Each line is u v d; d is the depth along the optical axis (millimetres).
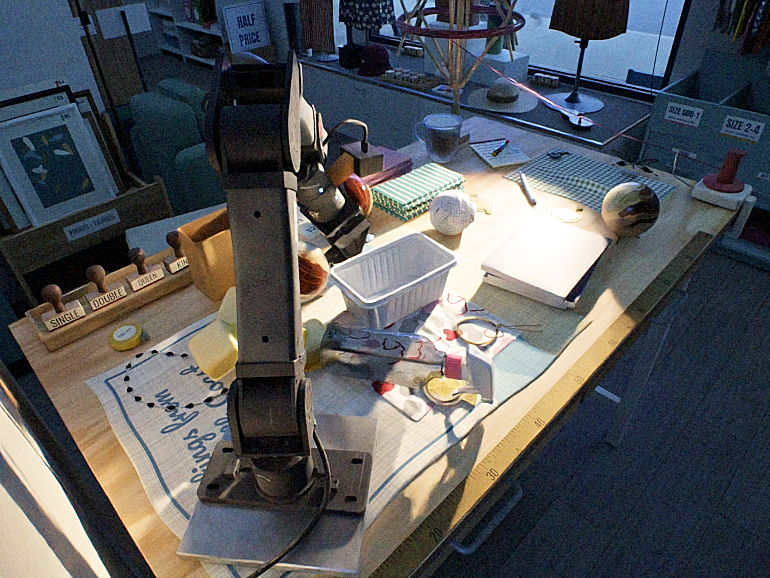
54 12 1970
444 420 660
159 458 627
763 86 2385
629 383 1472
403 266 879
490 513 1485
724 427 1685
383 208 1079
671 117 2307
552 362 732
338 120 3754
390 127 3395
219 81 486
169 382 725
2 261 2219
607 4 2410
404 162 1188
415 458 617
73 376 740
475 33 1088
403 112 3247
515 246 901
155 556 534
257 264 495
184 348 778
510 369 725
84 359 767
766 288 2243
